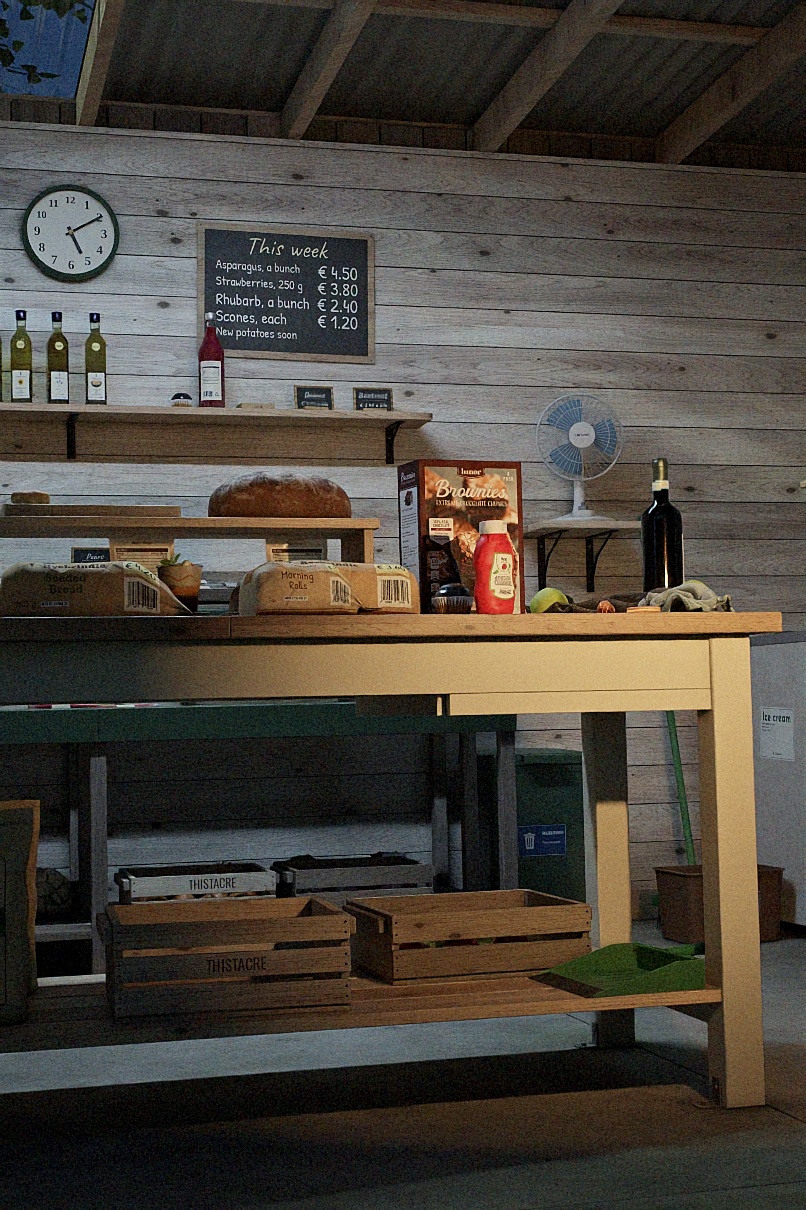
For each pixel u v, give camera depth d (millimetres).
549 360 5530
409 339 5413
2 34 7521
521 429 5492
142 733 4411
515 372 5498
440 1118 2878
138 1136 2801
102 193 5191
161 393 5200
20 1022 2734
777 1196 2380
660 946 4863
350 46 4716
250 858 5185
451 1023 3745
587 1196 2401
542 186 5560
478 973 3087
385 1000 2873
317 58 4923
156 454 5185
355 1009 2793
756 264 5742
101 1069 3340
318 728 4530
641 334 5619
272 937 2760
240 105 5487
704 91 5485
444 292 5452
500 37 5040
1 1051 2606
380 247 5407
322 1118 2897
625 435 5583
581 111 5622
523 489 5481
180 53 5103
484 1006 2805
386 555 5352
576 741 5476
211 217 5273
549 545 5492
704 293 5686
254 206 5310
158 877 4449
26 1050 2615
